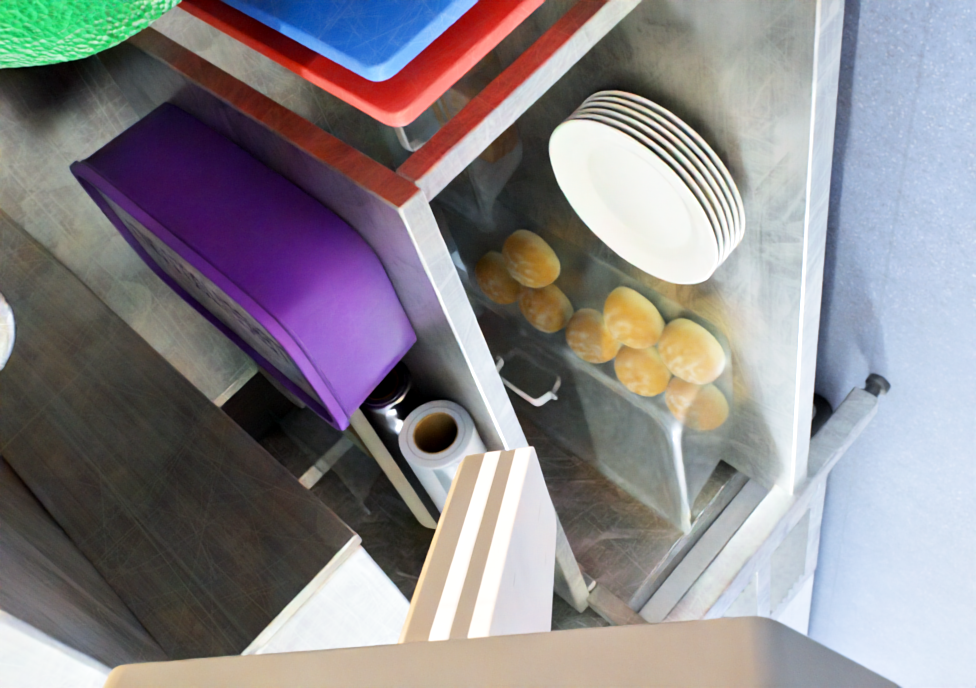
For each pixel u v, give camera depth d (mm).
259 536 641
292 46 643
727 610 1461
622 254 1084
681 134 903
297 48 640
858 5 1002
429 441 1033
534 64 752
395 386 1082
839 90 1106
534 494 183
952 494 1565
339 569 630
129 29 317
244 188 854
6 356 395
